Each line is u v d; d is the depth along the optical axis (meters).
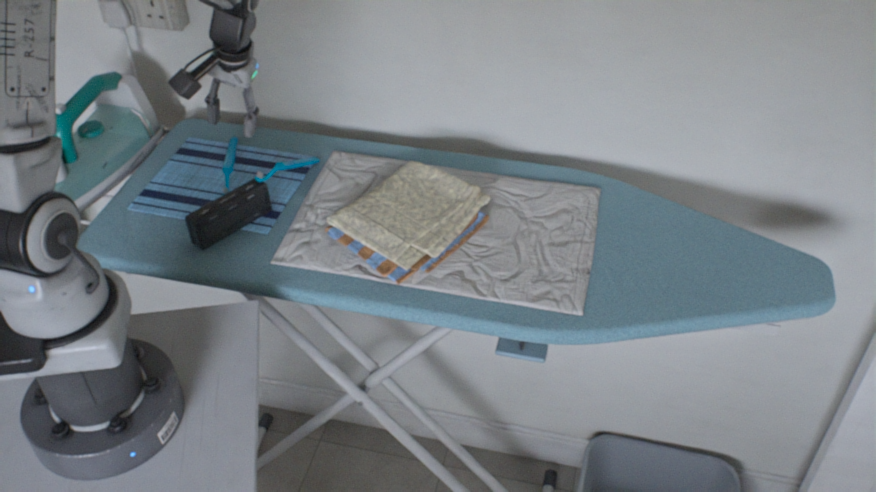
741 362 1.635
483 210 1.284
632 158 1.391
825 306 1.134
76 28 1.493
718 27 1.212
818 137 1.287
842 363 1.574
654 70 1.280
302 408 2.078
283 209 1.296
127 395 0.916
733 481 1.769
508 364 1.805
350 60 1.399
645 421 1.819
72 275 0.803
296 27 1.382
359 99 1.446
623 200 1.302
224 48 0.972
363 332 1.852
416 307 1.135
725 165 1.358
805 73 1.226
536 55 1.311
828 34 1.181
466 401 1.924
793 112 1.270
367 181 1.342
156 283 1.915
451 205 1.241
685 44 1.241
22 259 0.750
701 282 1.164
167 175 1.362
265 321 1.910
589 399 1.816
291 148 1.418
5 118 0.716
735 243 1.224
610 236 1.239
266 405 2.108
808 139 1.293
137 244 1.239
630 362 1.710
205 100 1.060
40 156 0.744
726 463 1.793
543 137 1.407
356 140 1.435
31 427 0.914
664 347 1.659
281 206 1.298
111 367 0.843
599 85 1.318
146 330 1.082
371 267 1.193
